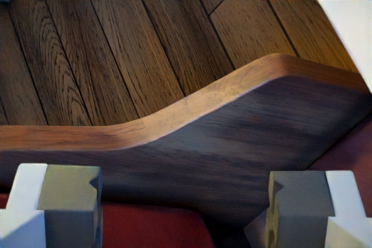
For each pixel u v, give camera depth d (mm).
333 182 167
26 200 159
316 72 956
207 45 1900
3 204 860
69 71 2230
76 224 159
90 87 2164
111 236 923
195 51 1924
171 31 1985
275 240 162
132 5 2090
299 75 929
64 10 2276
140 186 995
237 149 1003
